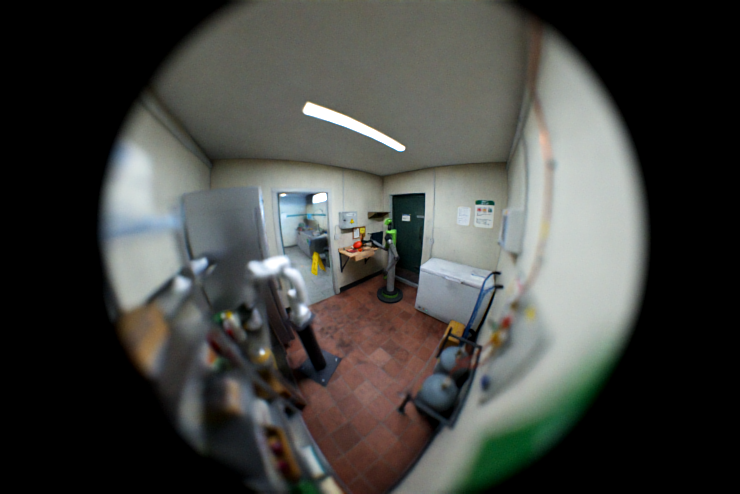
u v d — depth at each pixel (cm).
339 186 225.4
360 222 273.1
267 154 123.8
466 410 33.5
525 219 60.4
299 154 145.5
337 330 166.1
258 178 133.6
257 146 99.0
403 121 90.2
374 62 36.1
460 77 36.5
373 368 111.6
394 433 45.5
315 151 144.7
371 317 195.3
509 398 15.2
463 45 18.3
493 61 19.4
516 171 81.7
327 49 26.2
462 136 97.4
